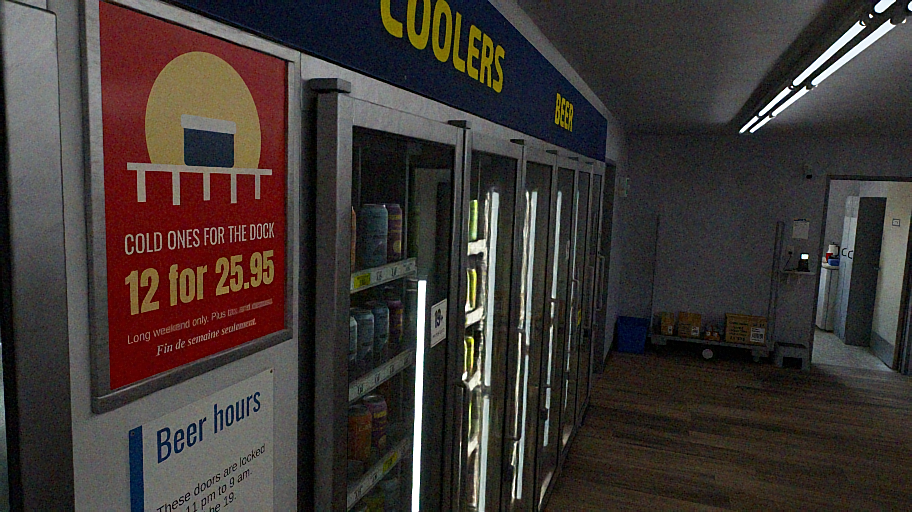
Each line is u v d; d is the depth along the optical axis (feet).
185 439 2.483
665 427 15.453
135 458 2.251
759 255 21.967
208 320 2.553
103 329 2.058
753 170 21.774
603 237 19.220
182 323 2.417
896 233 21.891
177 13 2.257
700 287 22.767
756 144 21.662
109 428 2.148
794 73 9.464
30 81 1.638
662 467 13.228
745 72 10.278
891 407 17.508
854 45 7.567
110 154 2.055
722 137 22.024
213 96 2.486
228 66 2.555
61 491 1.812
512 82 6.753
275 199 2.921
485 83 5.839
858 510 11.712
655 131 21.453
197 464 2.559
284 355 3.108
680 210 22.756
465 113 5.436
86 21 1.920
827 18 6.960
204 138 2.456
